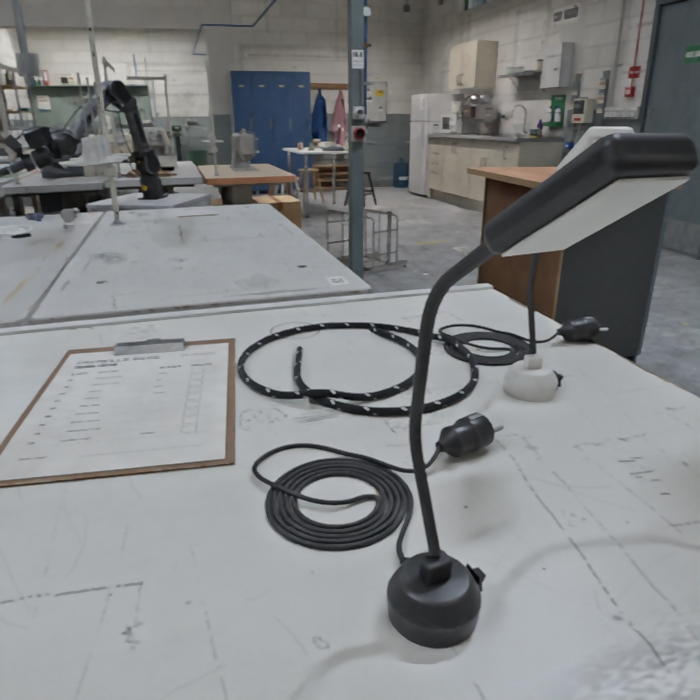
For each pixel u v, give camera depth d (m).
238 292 0.992
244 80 8.254
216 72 8.505
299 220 4.801
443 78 8.678
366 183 9.817
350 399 0.618
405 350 0.770
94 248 1.353
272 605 0.363
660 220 2.270
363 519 0.437
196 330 0.847
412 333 0.822
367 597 0.370
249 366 0.721
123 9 7.859
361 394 0.622
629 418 0.591
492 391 0.652
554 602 0.364
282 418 0.595
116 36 10.424
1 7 7.430
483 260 0.252
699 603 0.360
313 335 0.823
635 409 0.609
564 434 0.562
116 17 7.869
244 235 1.490
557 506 0.456
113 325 0.869
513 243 0.210
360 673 0.317
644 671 0.315
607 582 0.379
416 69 9.353
